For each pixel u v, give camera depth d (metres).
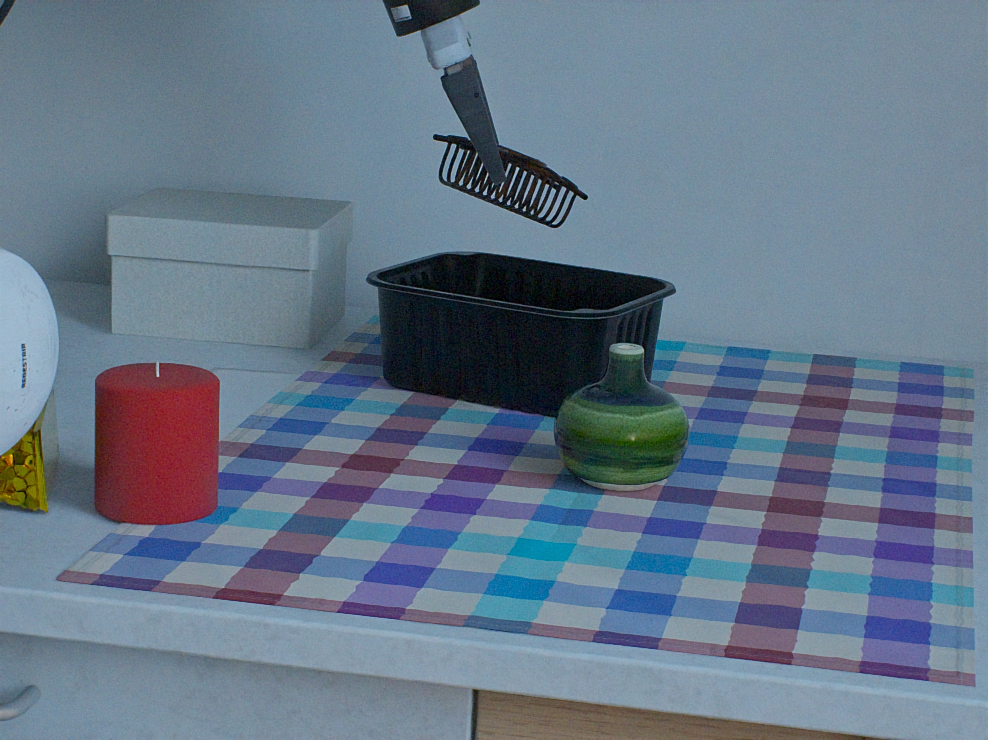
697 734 1.099
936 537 1.261
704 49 1.702
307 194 1.791
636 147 1.729
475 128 1.460
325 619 1.091
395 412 1.469
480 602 1.121
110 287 1.809
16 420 0.955
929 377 1.633
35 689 1.161
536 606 1.119
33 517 1.225
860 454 1.421
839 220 1.710
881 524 1.279
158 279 1.638
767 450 1.420
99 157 1.820
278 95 1.778
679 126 1.719
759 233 1.725
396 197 1.777
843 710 1.041
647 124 1.723
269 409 1.462
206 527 1.218
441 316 1.485
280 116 1.781
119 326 1.651
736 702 1.051
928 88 1.675
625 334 1.487
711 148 1.718
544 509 1.276
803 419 1.499
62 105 1.816
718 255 1.735
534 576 1.164
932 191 1.691
